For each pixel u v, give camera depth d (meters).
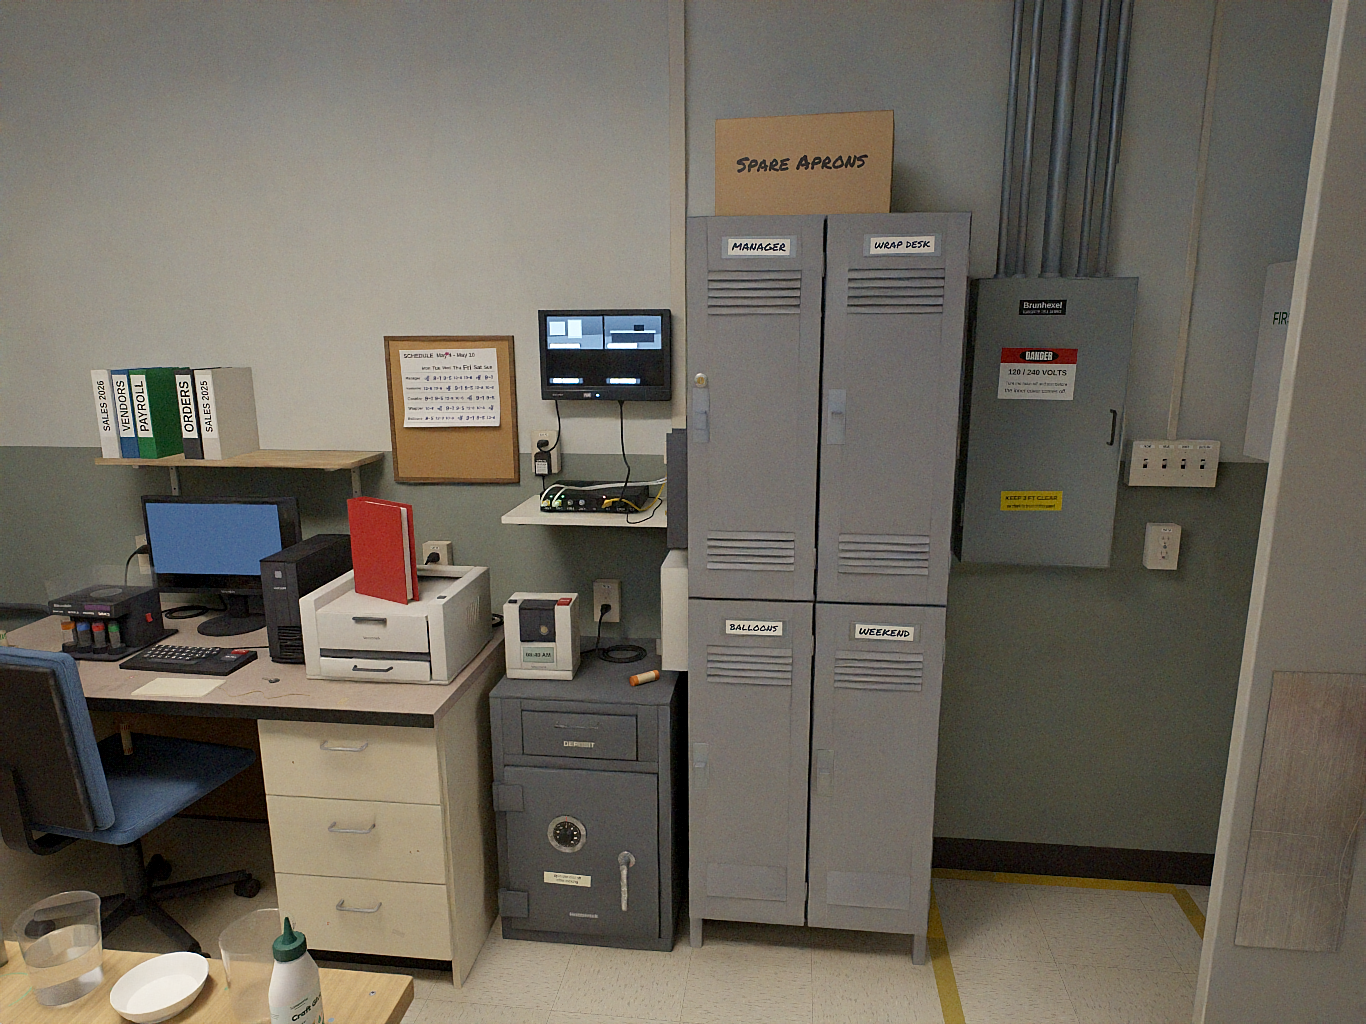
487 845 2.366
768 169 1.963
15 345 2.672
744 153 1.967
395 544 2.161
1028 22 2.169
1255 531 2.359
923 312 1.904
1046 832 2.609
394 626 2.113
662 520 2.237
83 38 2.452
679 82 2.274
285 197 2.479
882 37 2.214
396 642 2.122
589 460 2.535
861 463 1.992
